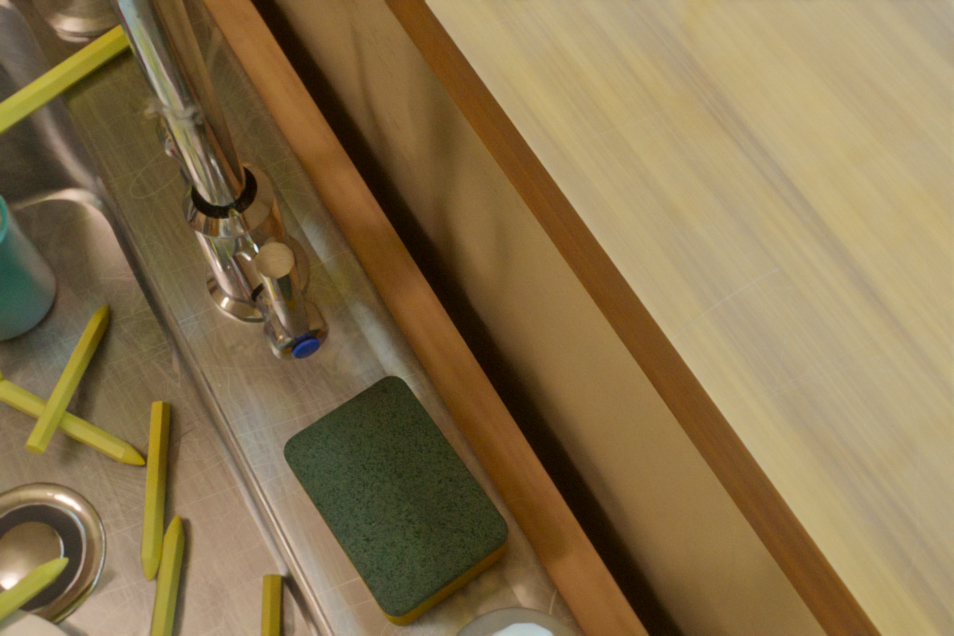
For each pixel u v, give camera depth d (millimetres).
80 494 688
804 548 249
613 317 294
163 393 720
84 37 609
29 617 638
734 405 256
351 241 553
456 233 523
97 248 769
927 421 254
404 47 451
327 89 647
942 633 233
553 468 576
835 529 243
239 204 462
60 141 740
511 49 304
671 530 431
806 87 298
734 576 387
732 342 264
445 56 319
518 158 303
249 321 528
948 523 244
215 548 674
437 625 465
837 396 257
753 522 271
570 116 294
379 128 568
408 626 465
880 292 270
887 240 276
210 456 700
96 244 771
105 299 751
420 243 613
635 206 281
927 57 302
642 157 288
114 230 775
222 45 604
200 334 527
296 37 658
